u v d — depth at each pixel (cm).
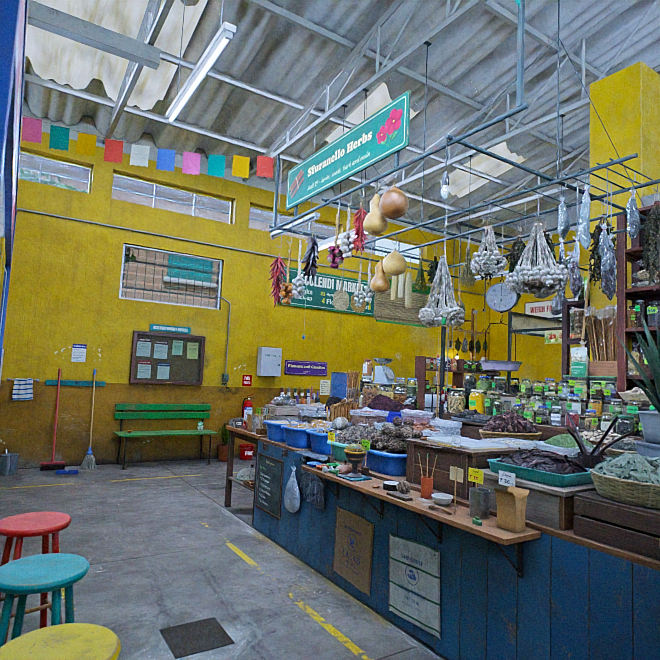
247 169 466.6
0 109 90.5
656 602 171.1
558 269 334.6
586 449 249.0
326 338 888.5
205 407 759.0
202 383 756.6
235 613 282.8
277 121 698.5
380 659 244.4
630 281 460.5
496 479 232.4
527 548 213.8
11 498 495.0
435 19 541.6
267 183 840.6
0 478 575.6
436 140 757.2
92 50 563.5
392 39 568.3
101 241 696.3
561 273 329.0
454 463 258.3
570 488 210.9
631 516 182.5
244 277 809.5
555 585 201.9
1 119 90.5
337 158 376.7
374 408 446.2
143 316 721.6
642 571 175.6
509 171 879.1
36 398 644.8
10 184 188.1
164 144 732.4
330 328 894.2
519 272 342.3
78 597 293.1
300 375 856.3
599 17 551.1
